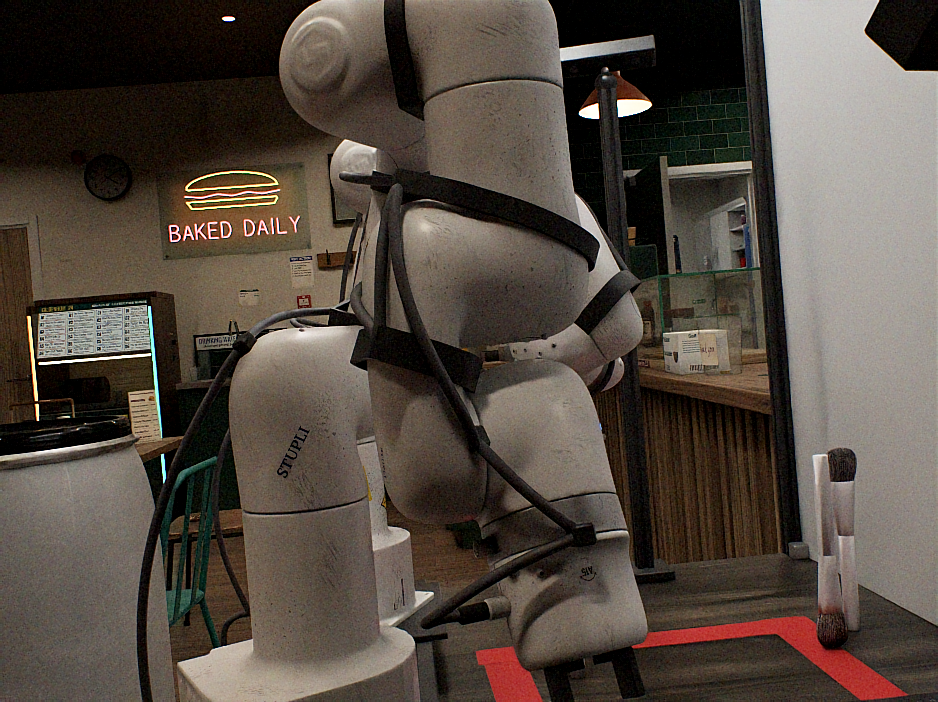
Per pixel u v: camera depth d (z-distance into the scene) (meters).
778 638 0.873
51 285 5.986
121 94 5.992
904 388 0.892
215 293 6.041
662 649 0.870
